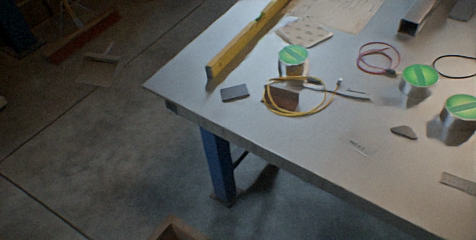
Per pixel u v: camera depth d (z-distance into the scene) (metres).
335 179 1.121
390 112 1.256
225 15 1.623
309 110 1.283
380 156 1.159
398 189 1.091
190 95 1.360
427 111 1.249
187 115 1.445
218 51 1.490
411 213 1.047
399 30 1.478
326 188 1.233
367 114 1.257
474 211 1.042
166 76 1.425
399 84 1.306
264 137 1.228
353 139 1.199
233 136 1.353
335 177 1.125
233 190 2.090
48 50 2.793
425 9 1.454
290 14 1.596
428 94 1.272
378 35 1.482
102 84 2.721
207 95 1.355
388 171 1.127
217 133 1.403
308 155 1.176
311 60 1.426
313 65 1.410
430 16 1.524
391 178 1.113
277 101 1.311
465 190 1.074
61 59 2.857
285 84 1.362
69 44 2.900
